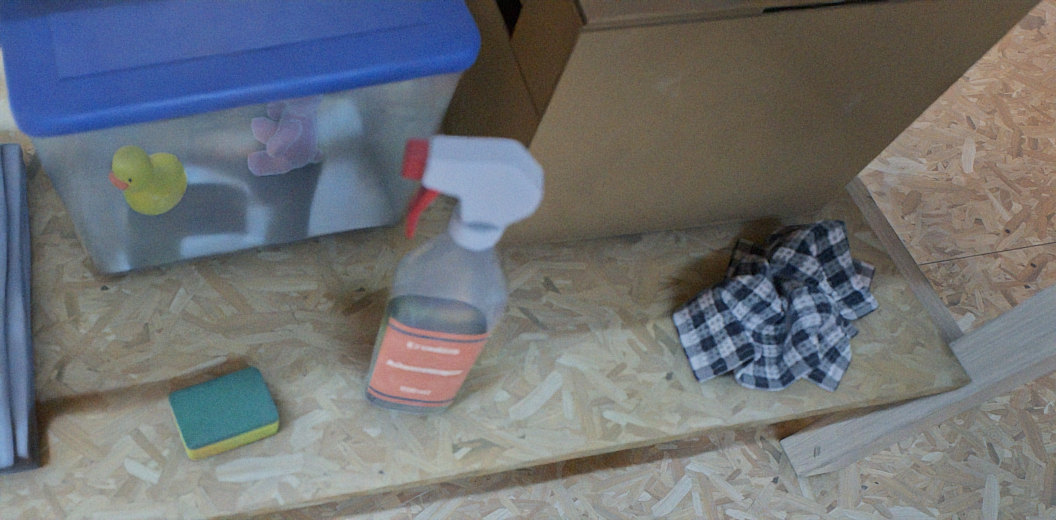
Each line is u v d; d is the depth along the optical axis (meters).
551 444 0.624
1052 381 0.925
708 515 0.853
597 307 0.680
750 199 0.687
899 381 0.650
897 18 0.513
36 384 0.645
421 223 0.718
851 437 0.788
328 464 0.616
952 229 1.021
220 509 0.600
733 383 0.648
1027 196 1.045
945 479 0.872
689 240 0.711
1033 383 0.924
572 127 0.568
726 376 0.651
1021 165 1.068
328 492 0.606
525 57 0.569
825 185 0.683
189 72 0.509
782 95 0.567
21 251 0.676
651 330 0.670
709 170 0.639
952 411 0.704
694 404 0.640
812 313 0.623
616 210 0.675
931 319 0.676
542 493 0.863
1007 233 1.019
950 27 0.527
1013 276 0.990
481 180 0.389
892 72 0.560
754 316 0.650
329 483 0.609
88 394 0.642
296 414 0.635
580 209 0.666
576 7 0.491
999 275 0.990
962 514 0.855
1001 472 0.876
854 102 0.585
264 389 0.608
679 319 0.666
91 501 0.602
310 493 0.606
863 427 0.772
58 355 0.657
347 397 0.641
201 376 0.649
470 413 0.636
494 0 0.613
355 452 0.621
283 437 0.626
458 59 0.521
